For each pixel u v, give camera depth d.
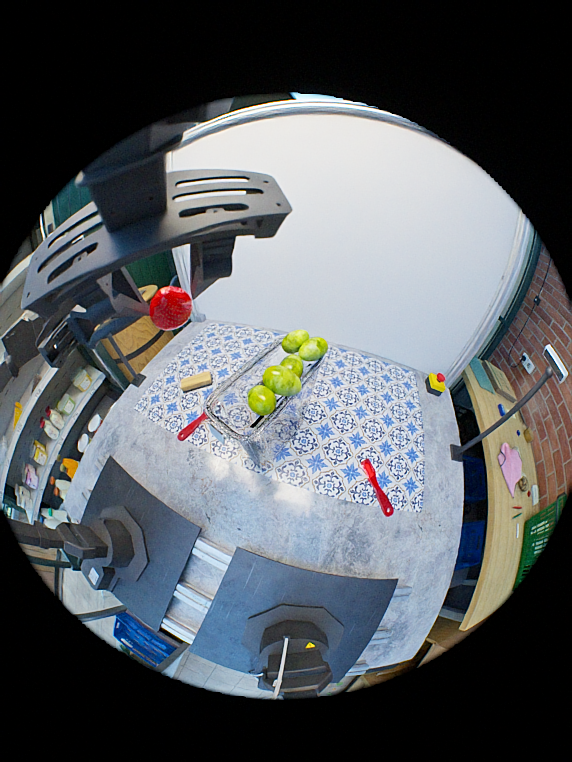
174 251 0.537
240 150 0.190
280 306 0.689
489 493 0.315
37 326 0.070
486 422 0.470
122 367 0.910
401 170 0.143
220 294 0.721
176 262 0.582
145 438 0.464
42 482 0.277
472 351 0.437
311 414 0.529
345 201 0.303
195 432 0.487
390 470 0.420
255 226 0.069
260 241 0.489
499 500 0.262
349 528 0.339
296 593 0.219
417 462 0.426
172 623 0.127
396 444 0.465
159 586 0.188
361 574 0.262
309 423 0.511
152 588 0.179
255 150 0.192
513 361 0.590
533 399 0.374
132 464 0.408
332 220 0.368
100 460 0.360
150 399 0.553
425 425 0.500
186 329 0.815
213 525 0.341
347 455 0.452
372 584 0.215
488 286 0.258
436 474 0.396
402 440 0.472
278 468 0.434
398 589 0.194
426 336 0.534
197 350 0.706
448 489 0.360
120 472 0.347
